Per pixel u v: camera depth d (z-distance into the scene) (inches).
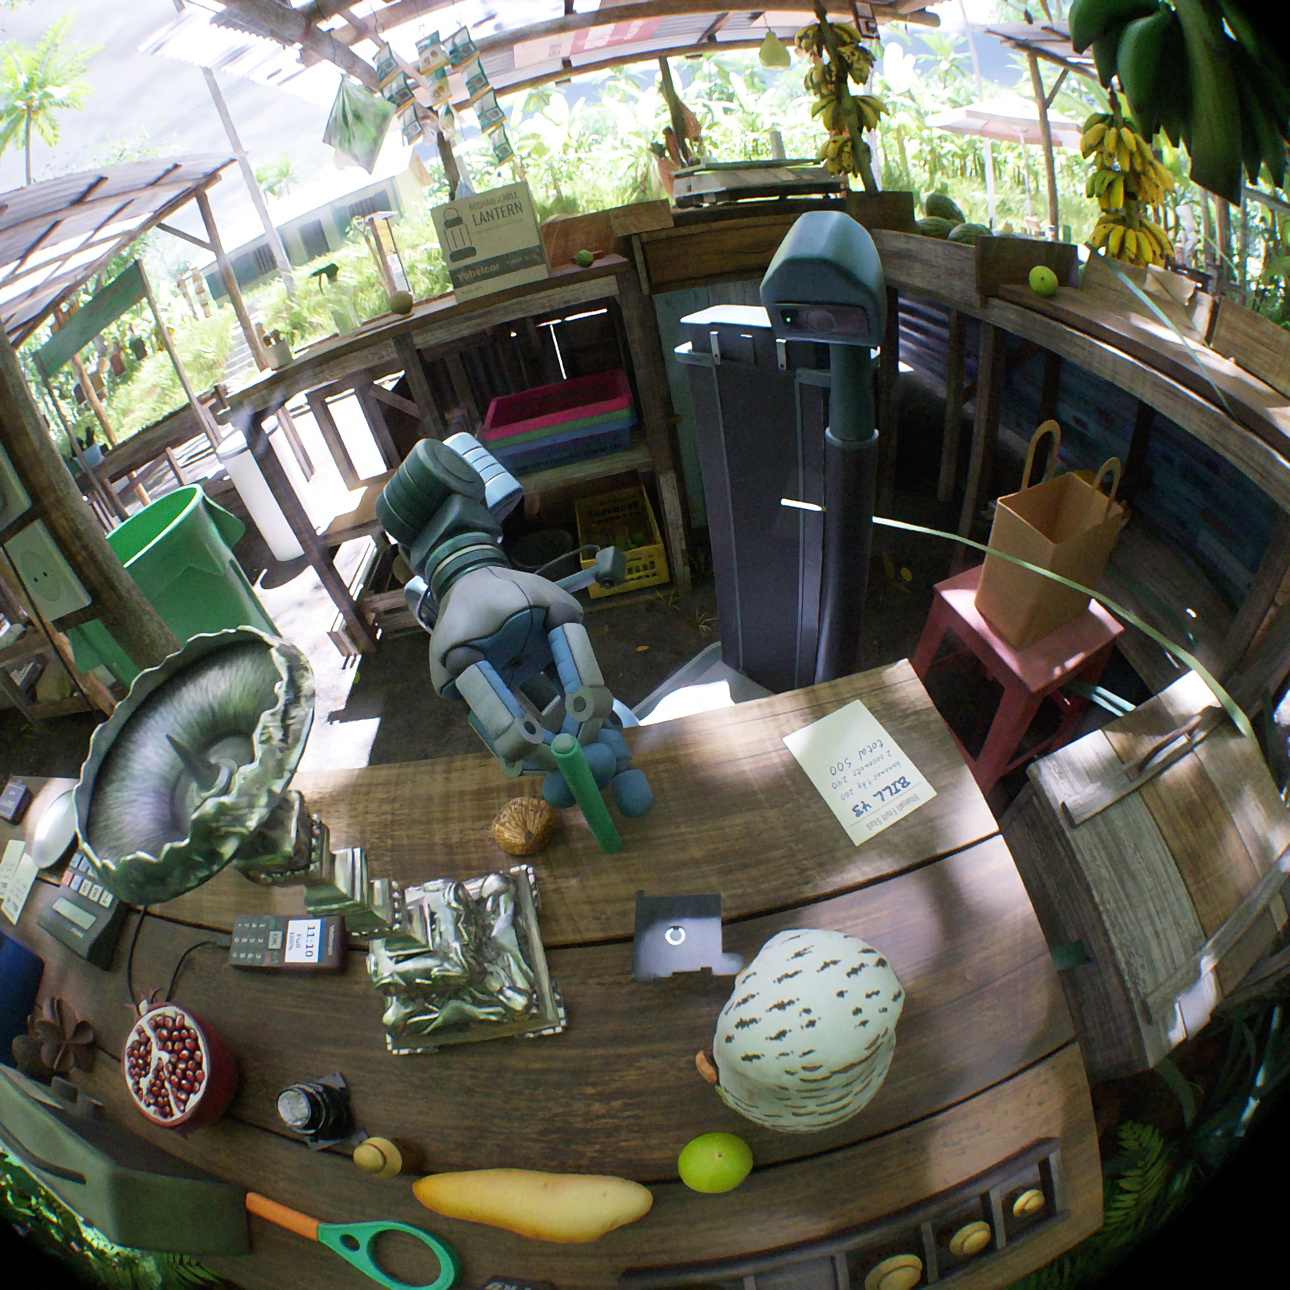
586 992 10.33
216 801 4.25
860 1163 5.38
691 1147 6.29
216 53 28.57
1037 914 16.07
